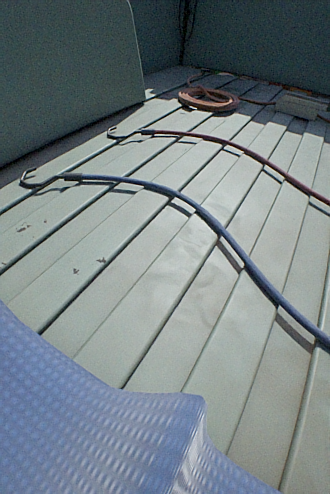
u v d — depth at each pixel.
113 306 0.231
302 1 0.638
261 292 0.237
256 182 0.382
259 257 0.267
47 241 0.283
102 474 0.089
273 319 0.219
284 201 0.339
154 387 0.186
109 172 0.372
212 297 0.240
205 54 0.873
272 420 0.172
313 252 0.285
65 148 0.437
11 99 0.336
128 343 0.201
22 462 0.122
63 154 0.407
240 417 0.168
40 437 0.130
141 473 0.074
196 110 0.574
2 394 0.144
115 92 0.504
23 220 0.295
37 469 0.116
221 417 0.167
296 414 0.174
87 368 0.187
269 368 0.197
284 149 0.470
